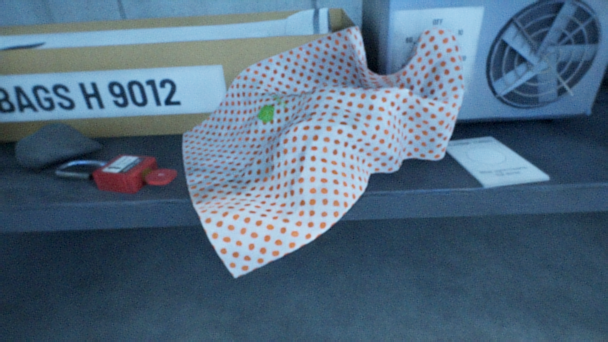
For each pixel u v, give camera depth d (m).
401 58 0.366
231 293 0.530
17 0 0.748
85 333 0.483
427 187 0.314
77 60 0.405
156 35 0.561
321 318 0.484
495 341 0.443
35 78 0.415
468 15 0.346
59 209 0.324
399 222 0.655
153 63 0.406
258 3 0.746
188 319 0.494
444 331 0.458
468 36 0.355
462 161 0.347
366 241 0.615
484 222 0.643
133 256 0.612
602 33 0.353
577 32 0.352
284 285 0.539
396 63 0.369
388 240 0.614
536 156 0.352
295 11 0.630
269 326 0.478
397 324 0.470
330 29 0.600
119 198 0.325
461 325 0.464
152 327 0.486
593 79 0.376
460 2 0.341
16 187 0.352
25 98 0.428
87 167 0.382
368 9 0.431
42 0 0.747
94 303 0.528
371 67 0.425
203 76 0.412
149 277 0.567
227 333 0.472
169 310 0.509
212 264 0.586
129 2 0.747
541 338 0.443
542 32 0.353
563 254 0.565
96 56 0.403
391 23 0.350
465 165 0.340
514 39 0.352
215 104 0.429
